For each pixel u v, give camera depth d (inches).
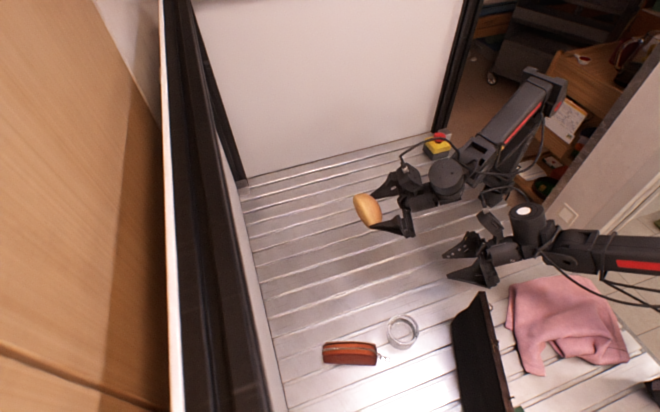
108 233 13.15
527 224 25.00
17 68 10.29
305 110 40.29
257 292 30.19
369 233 38.98
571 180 58.56
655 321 60.58
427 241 37.61
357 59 37.65
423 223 39.27
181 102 14.10
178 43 18.61
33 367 7.94
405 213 28.03
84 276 10.84
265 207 41.74
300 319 32.18
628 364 28.82
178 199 10.45
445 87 44.31
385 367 29.19
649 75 43.60
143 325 14.00
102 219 12.98
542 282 33.67
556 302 31.71
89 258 11.40
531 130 30.91
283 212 40.94
